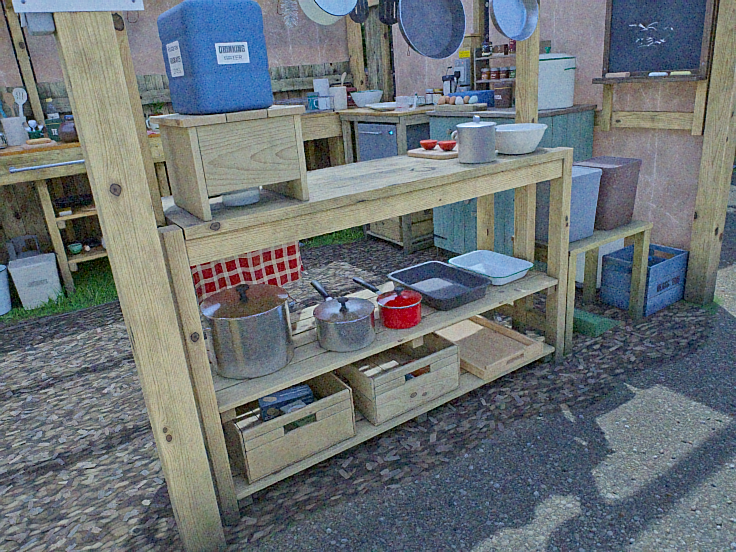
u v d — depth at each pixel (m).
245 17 1.246
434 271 2.181
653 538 1.360
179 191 1.421
